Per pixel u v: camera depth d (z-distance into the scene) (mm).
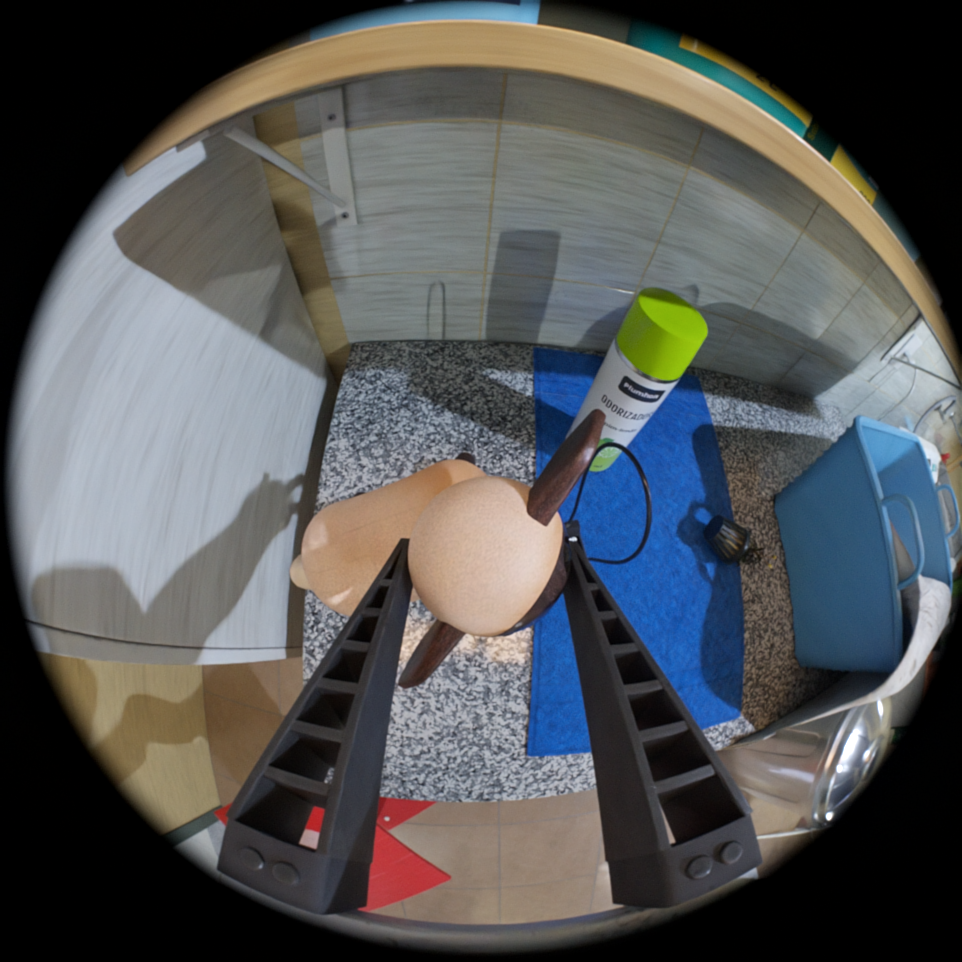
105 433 115
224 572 254
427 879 300
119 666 498
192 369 200
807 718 227
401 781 265
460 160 245
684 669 328
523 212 306
